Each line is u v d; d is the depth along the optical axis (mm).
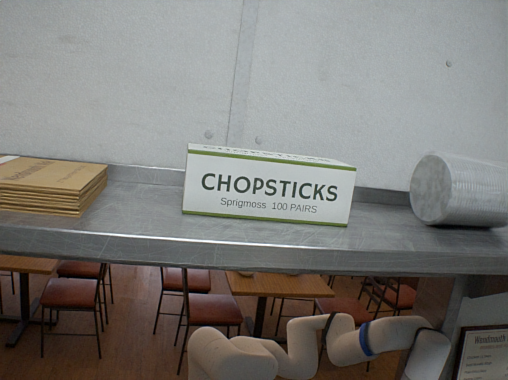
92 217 477
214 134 729
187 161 535
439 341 824
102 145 698
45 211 462
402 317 907
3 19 625
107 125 693
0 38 631
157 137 712
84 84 672
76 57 661
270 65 722
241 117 728
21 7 627
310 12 715
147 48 679
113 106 688
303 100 745
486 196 615
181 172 720
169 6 672
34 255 708
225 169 543
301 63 731
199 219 531
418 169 685
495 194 619
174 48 687
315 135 762
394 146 795
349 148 779
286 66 727
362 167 792
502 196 624
